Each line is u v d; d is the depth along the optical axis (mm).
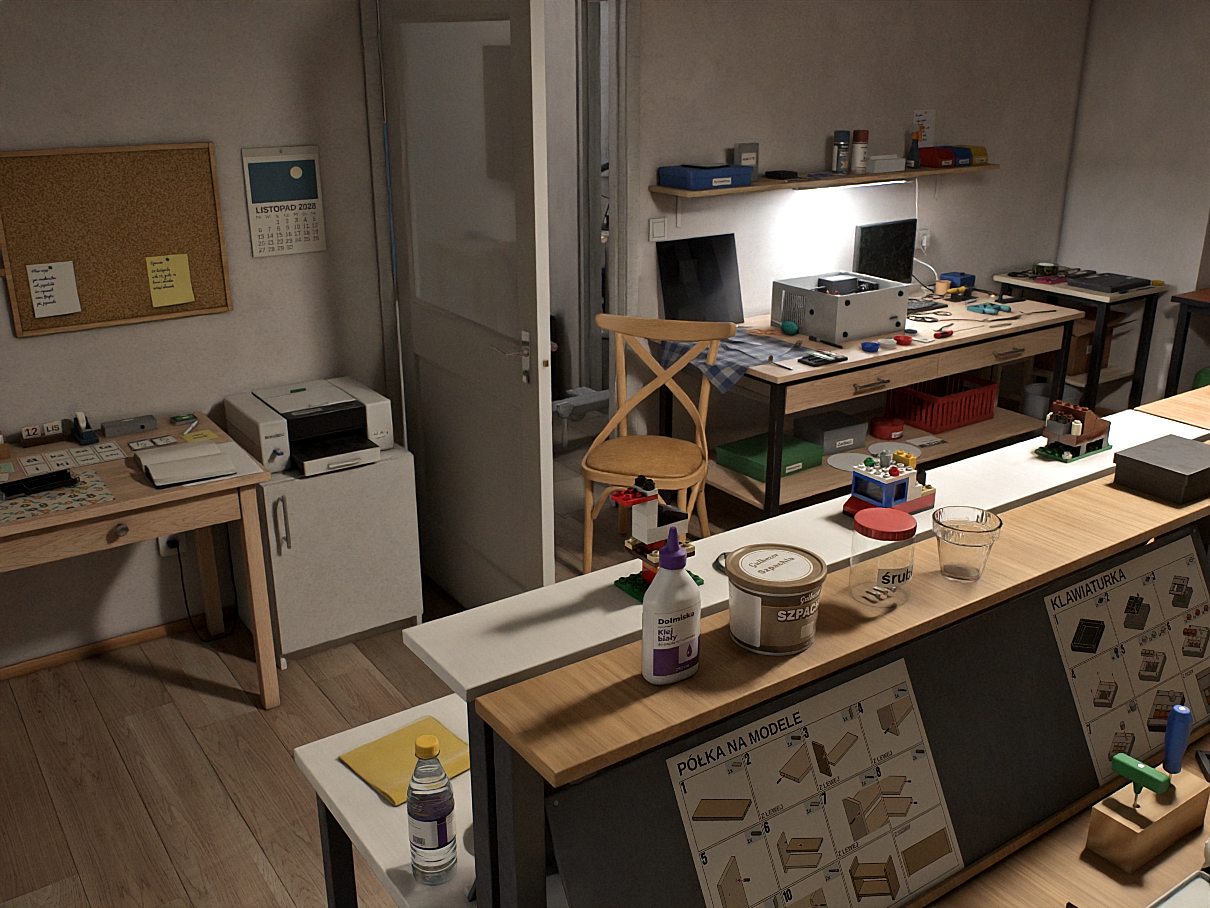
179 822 2816
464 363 3504
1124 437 1984
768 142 4602
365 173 3663
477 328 3388
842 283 4695
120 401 3423
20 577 3400
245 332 3584
